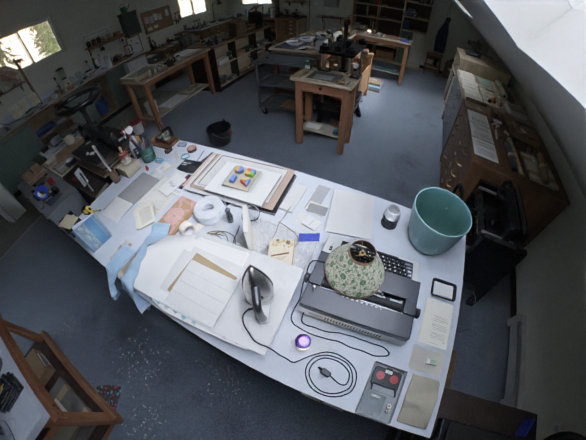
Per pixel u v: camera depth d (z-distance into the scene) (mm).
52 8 2488
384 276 994
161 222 1327
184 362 1616
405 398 792
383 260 1100
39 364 1281
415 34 4479
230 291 998
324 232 1296
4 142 2361
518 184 1493
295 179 1532
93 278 2006
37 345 1445
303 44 3302
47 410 822
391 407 793
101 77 3520
